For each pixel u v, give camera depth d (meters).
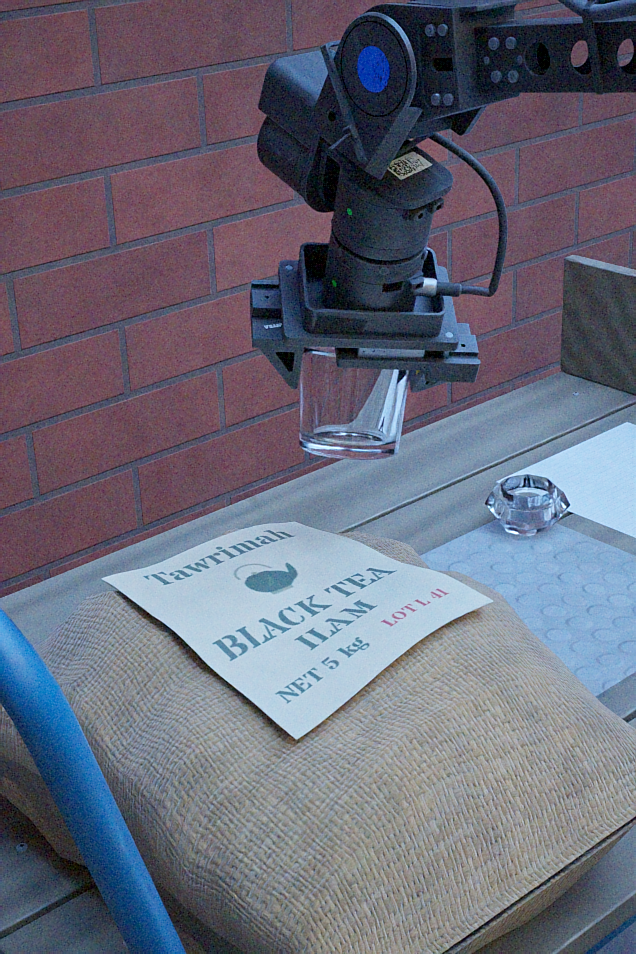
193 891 0.798
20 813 1.029
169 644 0.877
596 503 1.433
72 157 1.350
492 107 1.703
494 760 0.820
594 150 1.850
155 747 0.827
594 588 1.276
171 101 1.405
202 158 1.449
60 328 1.397
